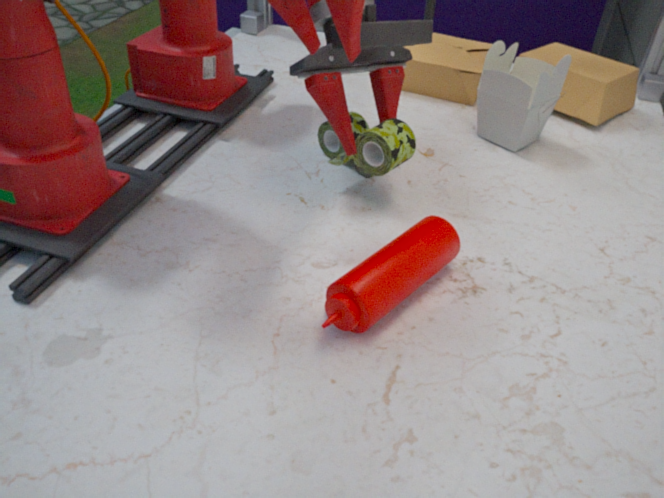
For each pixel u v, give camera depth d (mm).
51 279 610
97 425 485
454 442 489
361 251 683
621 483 468
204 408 504
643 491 463
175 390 517
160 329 572
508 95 845
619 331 601
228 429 489
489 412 515
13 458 459
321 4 694
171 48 869
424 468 469
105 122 862
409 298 624
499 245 705
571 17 2260
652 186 831
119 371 530
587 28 2265
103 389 514
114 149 797
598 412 521
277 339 570
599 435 502
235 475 457
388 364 552
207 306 600
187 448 473
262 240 690
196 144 843
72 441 473
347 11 540
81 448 468
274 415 501
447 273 660
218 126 890
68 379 520
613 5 2025
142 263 647
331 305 562
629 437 502
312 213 738
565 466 477
